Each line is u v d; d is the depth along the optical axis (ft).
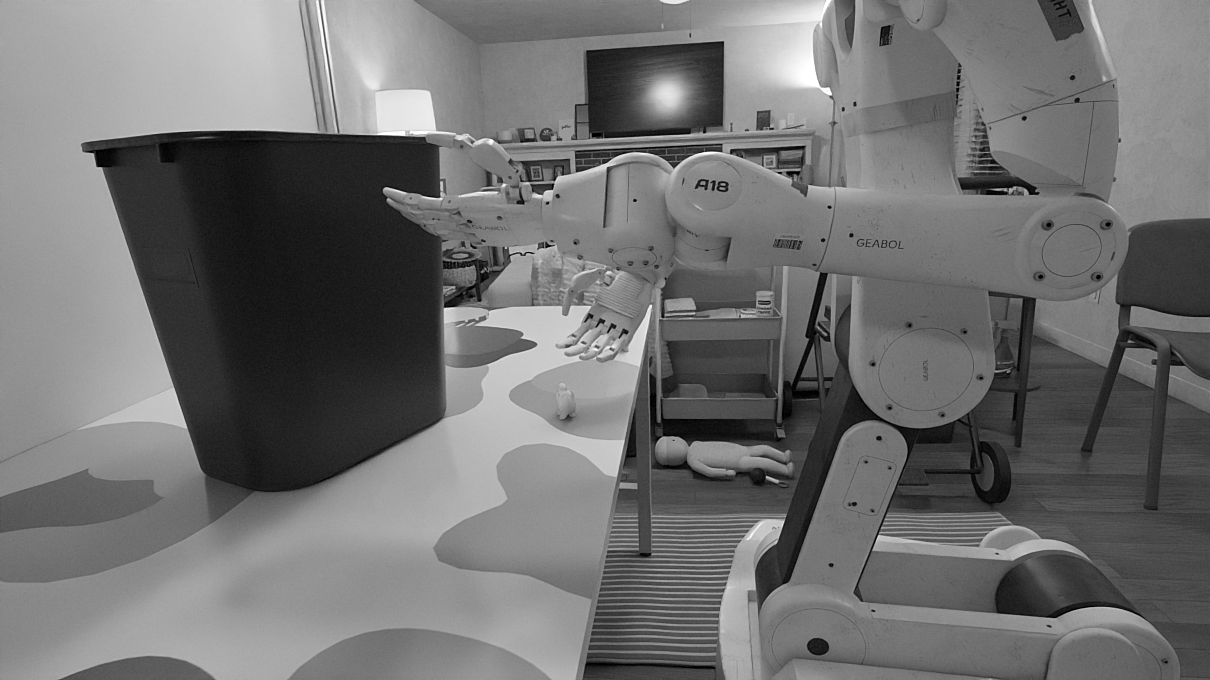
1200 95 8.519
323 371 2.304
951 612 2.844
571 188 2.016
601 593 5.317
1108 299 10.317
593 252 2.015
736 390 8.945
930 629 2.788
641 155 1.989
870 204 1.852
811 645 2.925
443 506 2.191
